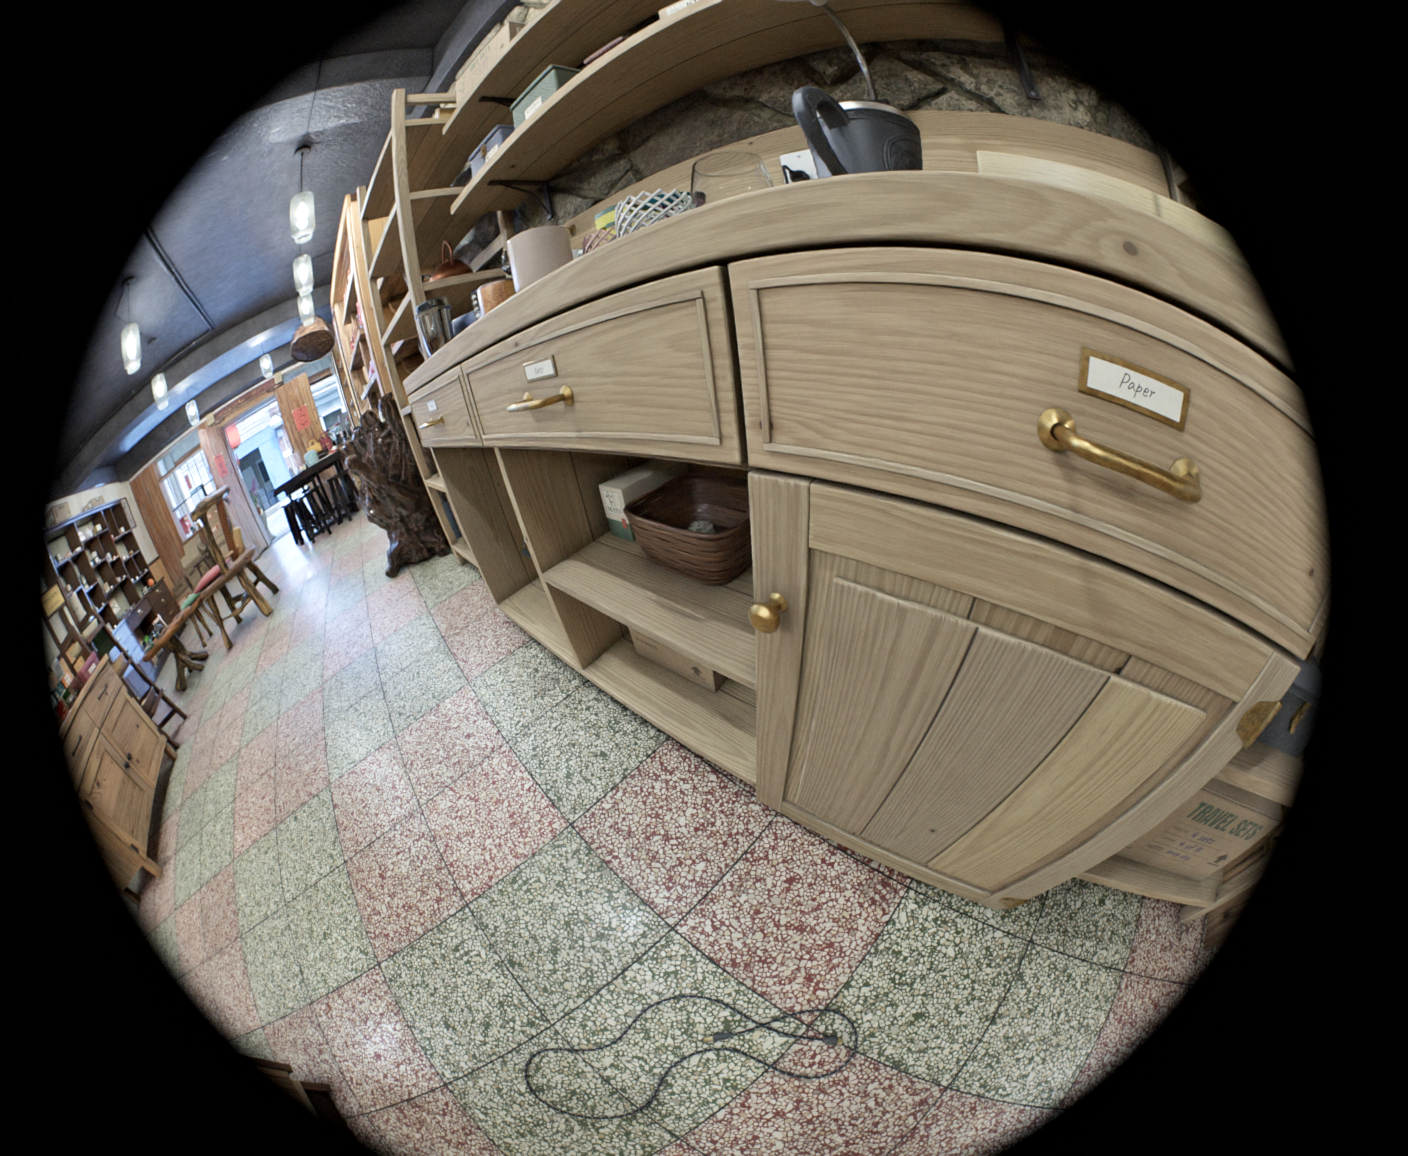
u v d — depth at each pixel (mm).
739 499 744
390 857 580
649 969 433
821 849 578
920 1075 170
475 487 1033
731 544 577
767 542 310
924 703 283
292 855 507
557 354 348
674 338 259
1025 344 120
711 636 546
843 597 289
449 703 985
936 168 252
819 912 481
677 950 460
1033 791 231
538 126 369
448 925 473
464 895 535
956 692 255
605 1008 370
